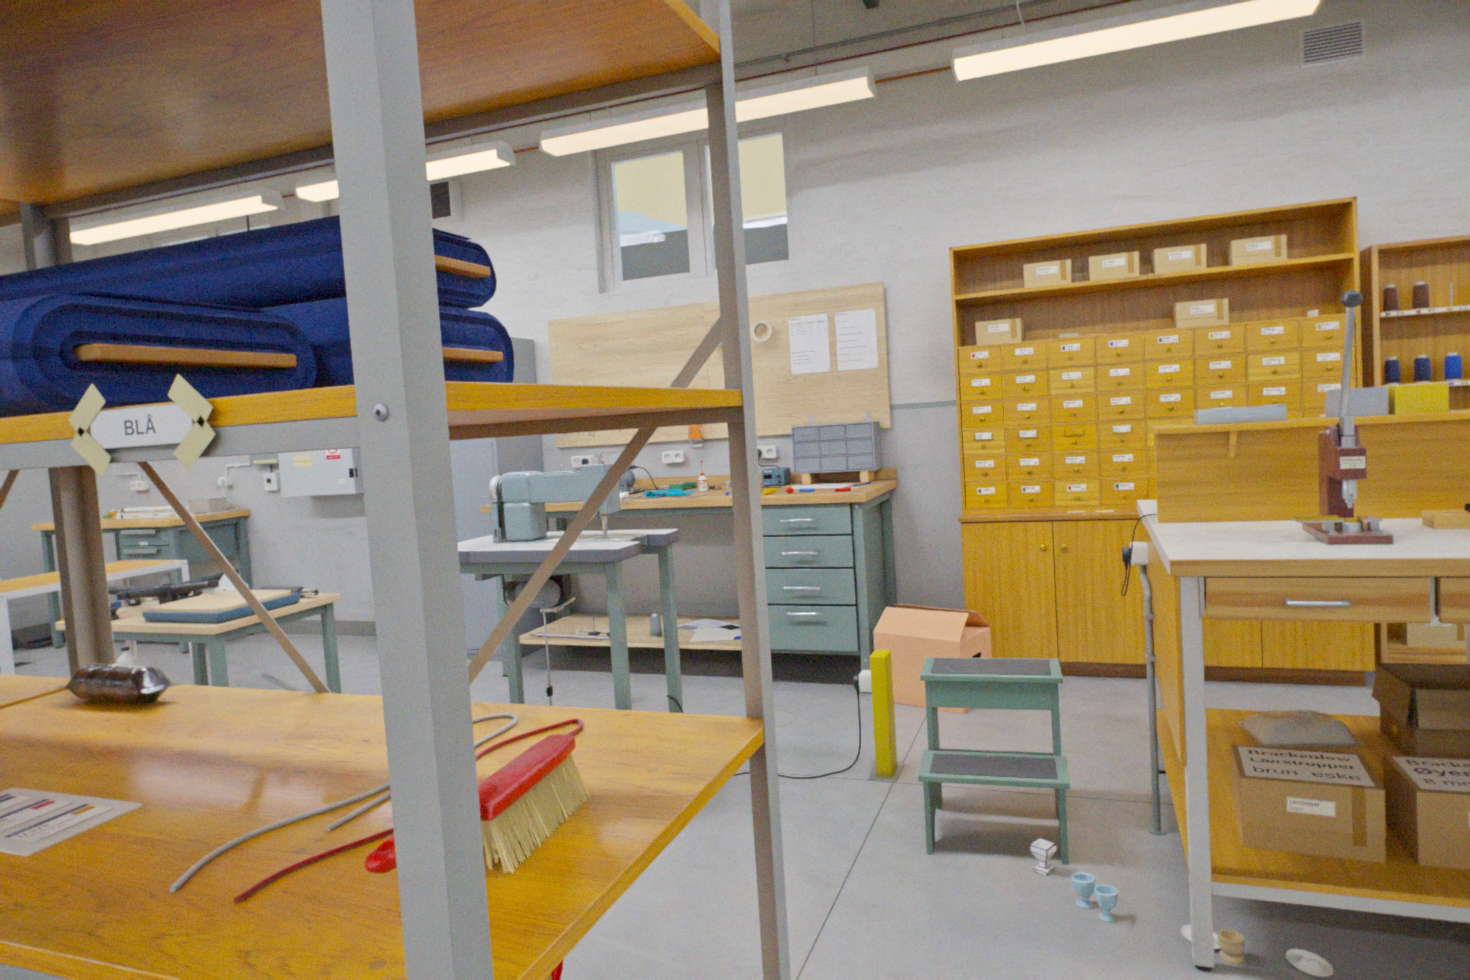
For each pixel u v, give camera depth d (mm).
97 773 1027
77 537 1441
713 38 979
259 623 3592
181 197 6220
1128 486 4044
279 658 5545
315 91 1028
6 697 1394
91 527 1450
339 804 884
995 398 4214
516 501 3169
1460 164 3804
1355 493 1995
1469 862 1915
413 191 520
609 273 5302
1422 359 3798
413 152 521
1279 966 1985
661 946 2213
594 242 5232
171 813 898
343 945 640
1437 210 3843
